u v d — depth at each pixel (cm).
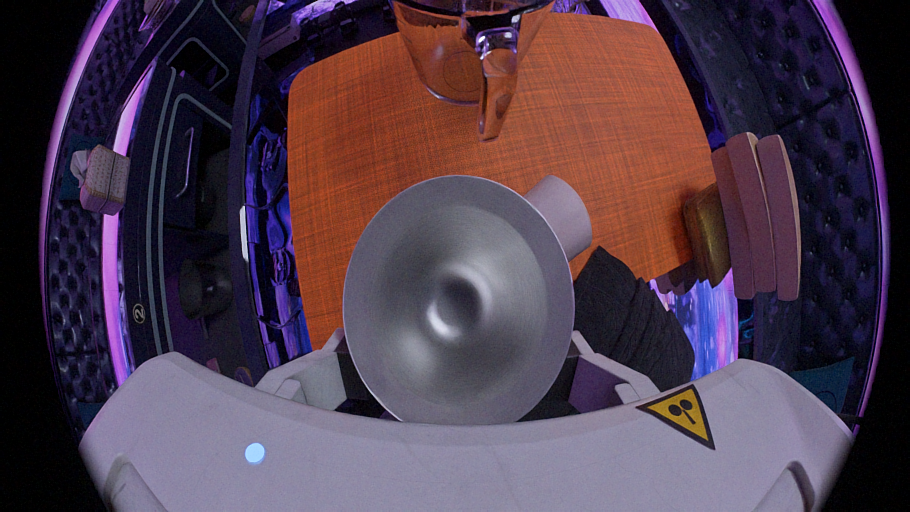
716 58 46.3
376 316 8.8
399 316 10.7
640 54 23.7
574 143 22.2
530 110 22.3
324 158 21.5
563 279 8.0
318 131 21.7
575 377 7.8
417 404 7.6
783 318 41.8
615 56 23.4
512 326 10.9
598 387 7.0
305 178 21.3
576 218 16.0
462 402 8.2
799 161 38.2
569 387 8.0
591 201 21.8
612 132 22.5
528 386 7.7
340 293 20.6
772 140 10.2
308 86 22.1
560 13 23.7
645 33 24.1
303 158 21.5
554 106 22.5
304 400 5.8
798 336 39.5
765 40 35.3
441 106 22.1
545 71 22.8
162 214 32.0
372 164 21.6
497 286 12.7
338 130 21.8
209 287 50.9
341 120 21.8
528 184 21.8
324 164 21.5
